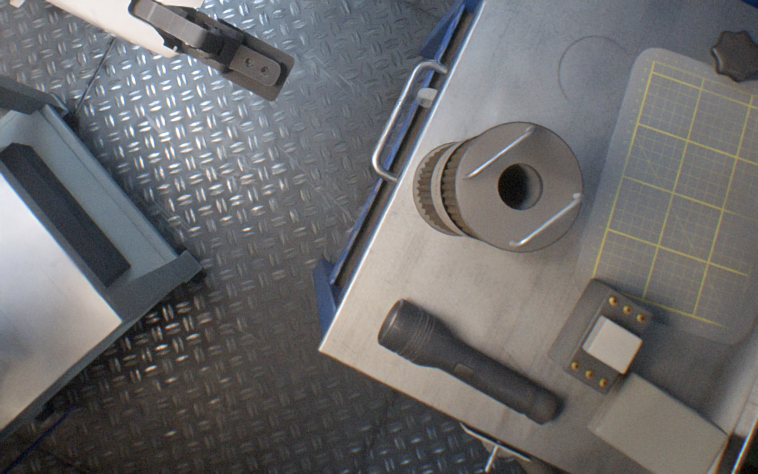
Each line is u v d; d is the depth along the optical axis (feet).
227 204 5.672
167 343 5.526
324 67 5.819
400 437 5.428
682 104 2.947
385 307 2.850
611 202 2.893
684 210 2.888
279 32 5.858
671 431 2.699
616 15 3.010
